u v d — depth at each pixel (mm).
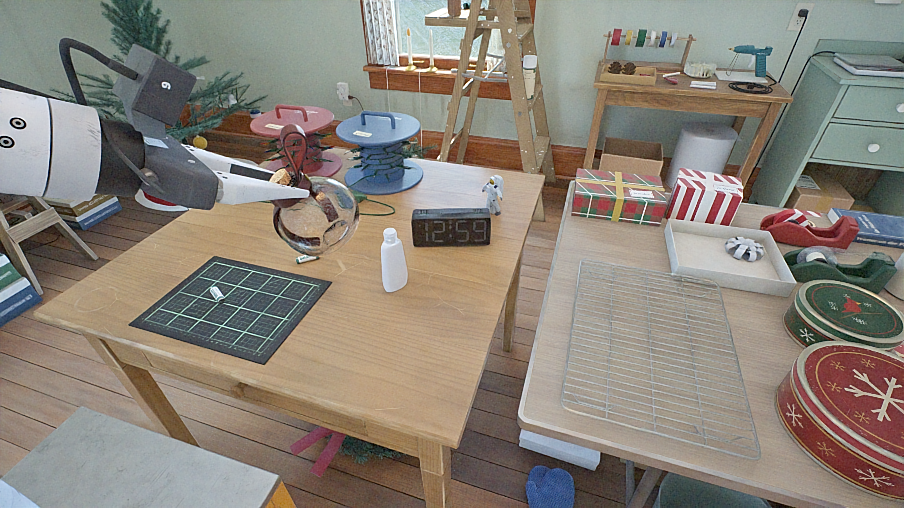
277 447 1354
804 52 2040
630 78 1945
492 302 828
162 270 920
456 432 616
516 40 1917
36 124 298
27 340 1725
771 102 1819
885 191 2145
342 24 2659
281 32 2817
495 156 2836
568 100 2504
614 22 2209
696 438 583
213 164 441
